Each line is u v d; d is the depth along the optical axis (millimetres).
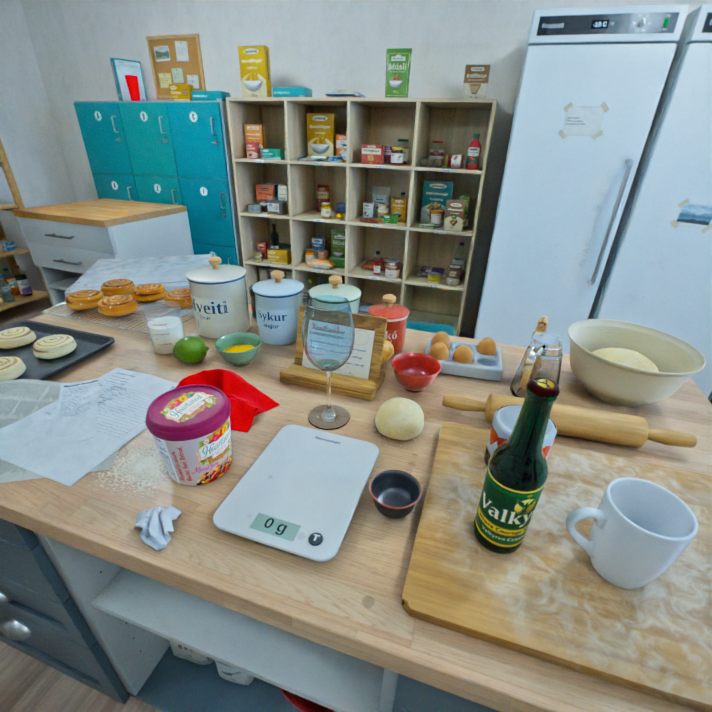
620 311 2156
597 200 1957
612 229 1994
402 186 2833
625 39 1663
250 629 730
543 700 358
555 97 1824
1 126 3121
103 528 502
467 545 479
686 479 586
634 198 1957
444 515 518
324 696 643
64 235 2339
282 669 675
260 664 681
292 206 2761
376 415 696
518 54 2314
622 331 876
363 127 2628
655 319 2119
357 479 570
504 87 2407
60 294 2733
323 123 2633
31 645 985
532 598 423
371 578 457
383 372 845
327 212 2740
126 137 2865
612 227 1990
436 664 381
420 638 401
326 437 648
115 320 1068
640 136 1793
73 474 578
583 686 368
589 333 883
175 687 957
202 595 460
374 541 501
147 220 2429
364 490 575
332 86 2692
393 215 2588
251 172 2928
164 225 2559
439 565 455
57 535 513
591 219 2002
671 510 427
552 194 2006
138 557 469
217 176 2788
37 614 820
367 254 3145
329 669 678
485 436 663
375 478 548
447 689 388
